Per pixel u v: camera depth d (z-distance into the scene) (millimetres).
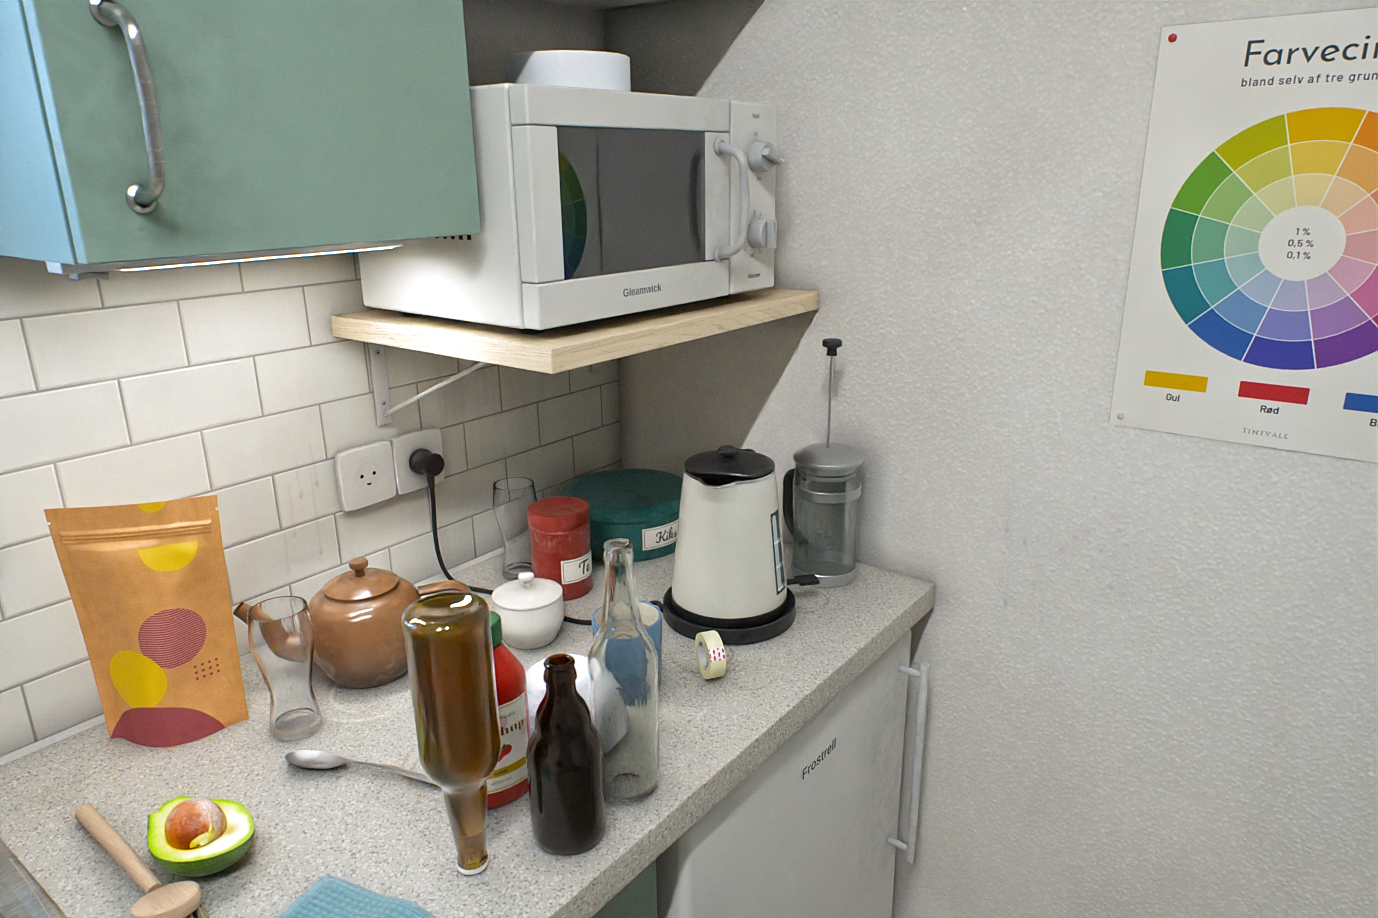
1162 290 1063
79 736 997
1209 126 996
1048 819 1327
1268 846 1149
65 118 638
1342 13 905
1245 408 1042
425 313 1067
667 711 1031
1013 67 1104
